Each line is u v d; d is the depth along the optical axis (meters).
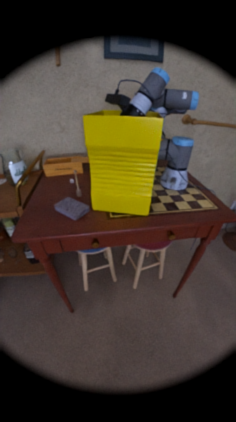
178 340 0.820
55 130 0.830
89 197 0.631
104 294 1.043
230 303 0.974
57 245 0.538
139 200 0.503
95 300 1.010
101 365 0.725
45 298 1.003
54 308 0.955
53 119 0.793
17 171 0.725
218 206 0.597
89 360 0.741
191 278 1.139
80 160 0.805
